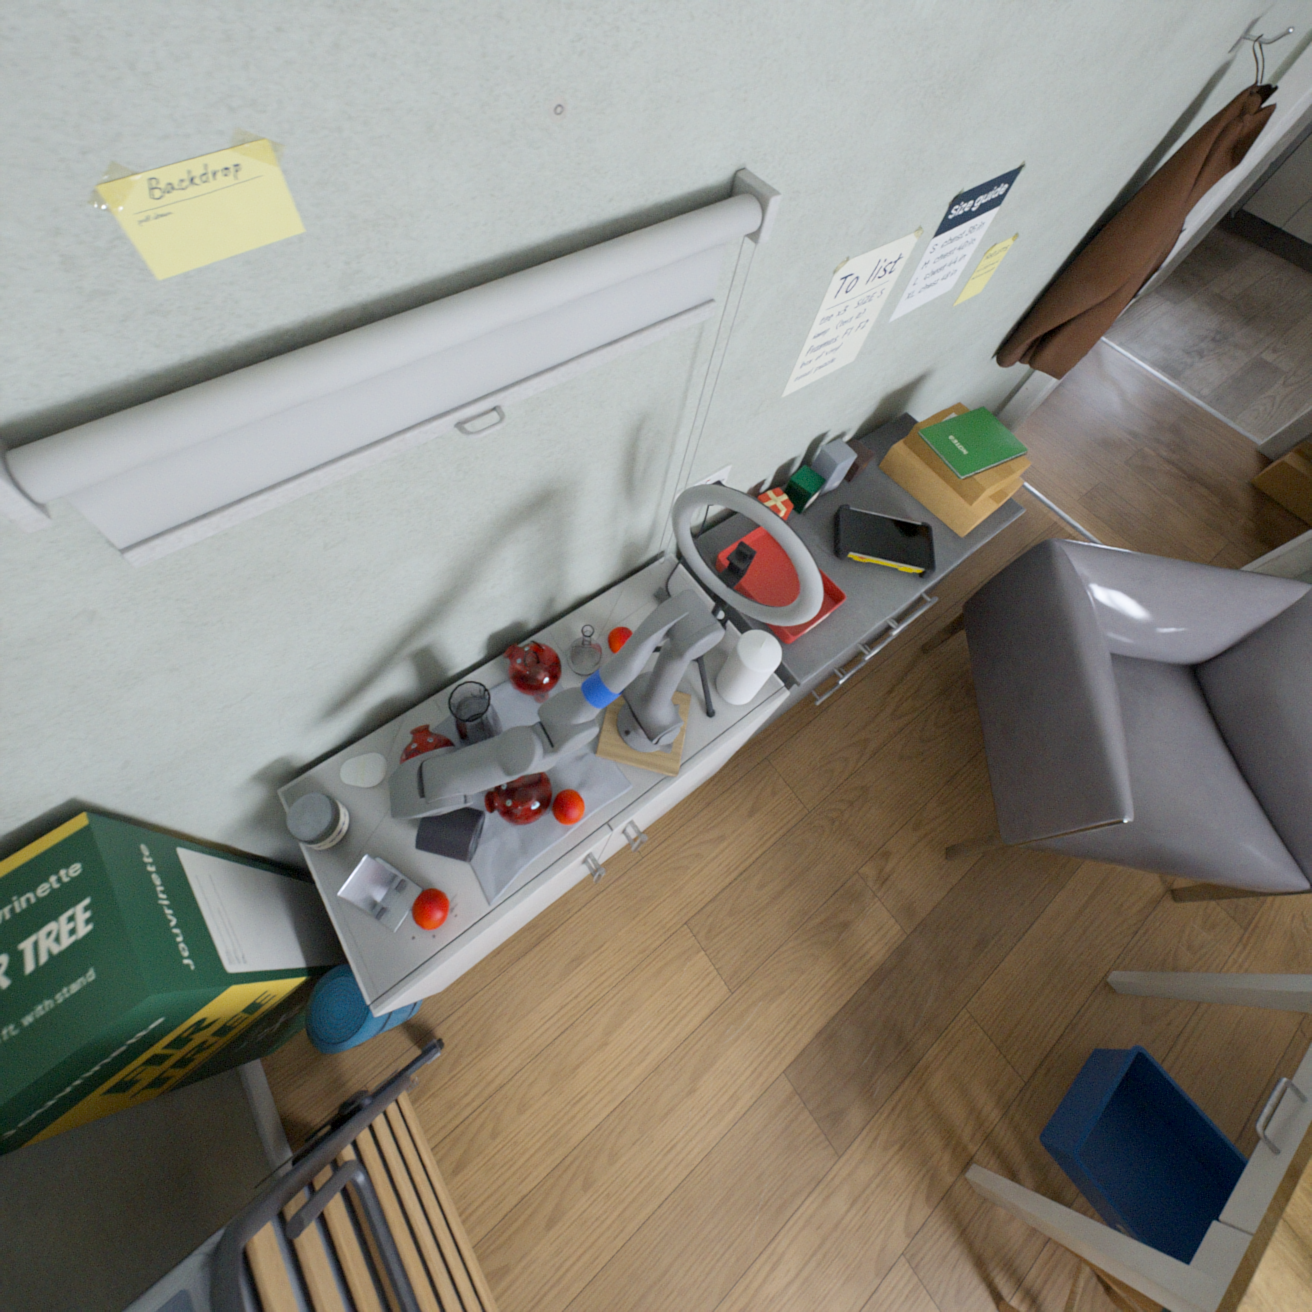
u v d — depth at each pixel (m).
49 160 0.378
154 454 0.489
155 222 0.431
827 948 1.755
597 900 1.773
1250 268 3.844
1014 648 1.728
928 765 2.051
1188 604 1.654
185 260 0.458
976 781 2.036
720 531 1.522
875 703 2.151
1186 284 3.692
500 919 1.064
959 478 1.468
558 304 0.632
